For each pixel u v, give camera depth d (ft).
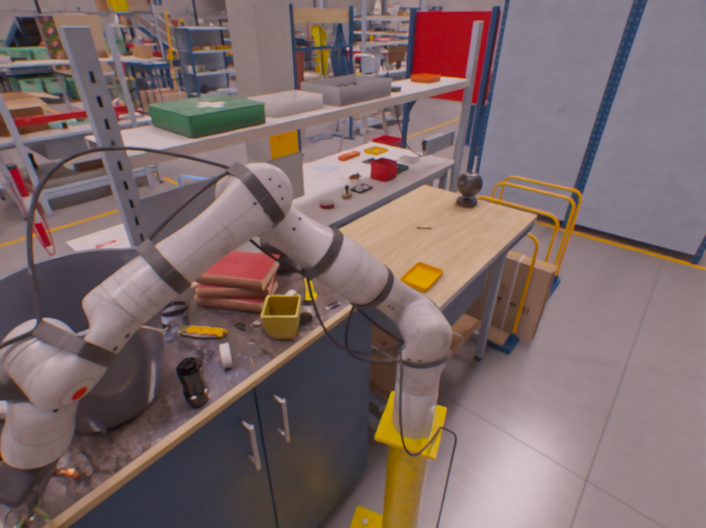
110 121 3.100
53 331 1.449
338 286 2.156
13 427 1.569
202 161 1.774
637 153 10.263
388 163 7.436
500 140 12.337
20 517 2.156
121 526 2.474
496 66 11.590
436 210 6.189
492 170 12.870
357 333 3.957
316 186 7.054
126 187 3.439
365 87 5.330
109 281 1.570
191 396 2.666
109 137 3.131
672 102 9.465
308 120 4.643
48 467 1.855
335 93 5.062
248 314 3.593
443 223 5.798
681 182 9.930
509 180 12.641
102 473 2.353
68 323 2.850
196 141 3.683
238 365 3.068
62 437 1.712
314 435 3.985
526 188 8.483
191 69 22.974
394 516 3.511
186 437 2.616
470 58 7.196
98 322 1.496
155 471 2.532
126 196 3.375
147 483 2.516
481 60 12.286
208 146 3.790
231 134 3.938
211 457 2.898
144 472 2.467
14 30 31.667
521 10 10.678
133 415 2.629
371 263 2.200
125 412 2.552
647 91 9.672
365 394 4.598
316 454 4.157
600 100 10.327
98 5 26.068
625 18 9.425
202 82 24.331
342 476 4.887
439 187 8.435
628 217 10.943
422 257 4.973
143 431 2.585
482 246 5.217
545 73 10.876
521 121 11.735
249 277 3.489
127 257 2.805
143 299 1.573
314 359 3.512
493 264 5.198
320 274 2.115
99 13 30.814
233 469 3.149
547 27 10.453
